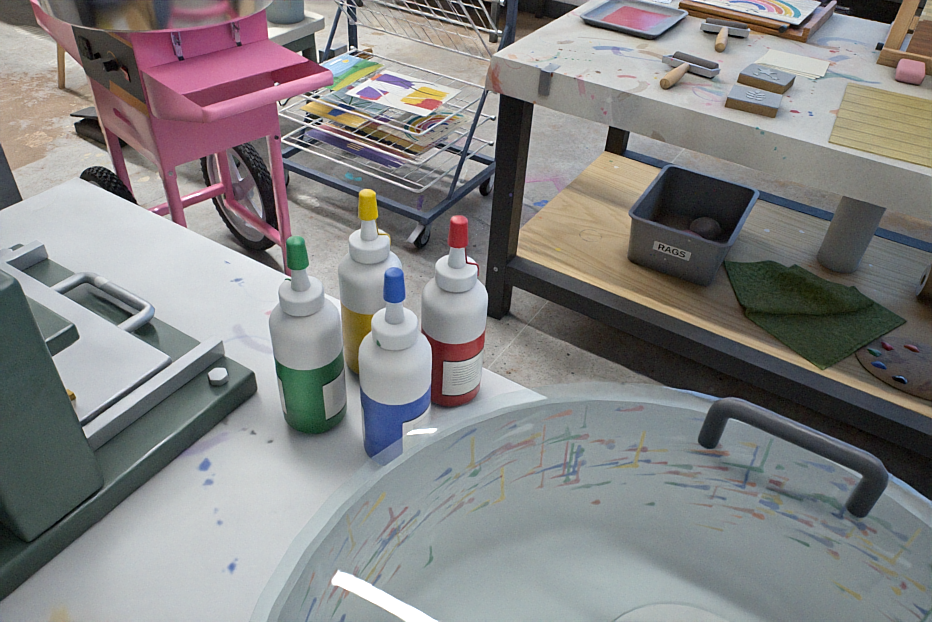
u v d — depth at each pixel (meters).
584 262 2.000
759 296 1.914
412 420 0.523
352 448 0.571
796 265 2.035
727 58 1.690
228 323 0.677
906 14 1.699
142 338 0.621
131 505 0.521
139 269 0.734
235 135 1.739
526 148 1.789
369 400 0.514
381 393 0.502
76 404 0.534
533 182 2.733
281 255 2.290
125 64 1.534
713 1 1.926
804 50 1.761
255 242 2.247
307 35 2.718
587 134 3.074
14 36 3.586
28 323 0.404
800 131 1.400
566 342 2.041
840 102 1.522
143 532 0.505
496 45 3.842
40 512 0.462
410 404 0.512
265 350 0.652
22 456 0.434
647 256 1.970
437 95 2.340
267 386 0.618
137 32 1.431
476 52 3.747
